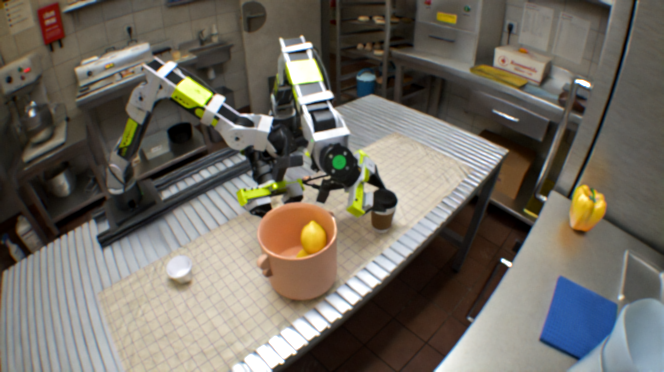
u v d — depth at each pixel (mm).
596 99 529
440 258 1645
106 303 554
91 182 1890
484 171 995
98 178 1758
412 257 782
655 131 434
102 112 2021
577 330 372
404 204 860
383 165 1015
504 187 1761
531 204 1692
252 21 2458
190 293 610
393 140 1149
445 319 1337
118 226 713
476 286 1479
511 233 1777
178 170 942
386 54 1828
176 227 774
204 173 978
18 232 1333
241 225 789
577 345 350
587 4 1242
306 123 611
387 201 708
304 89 657
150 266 658
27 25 1232
